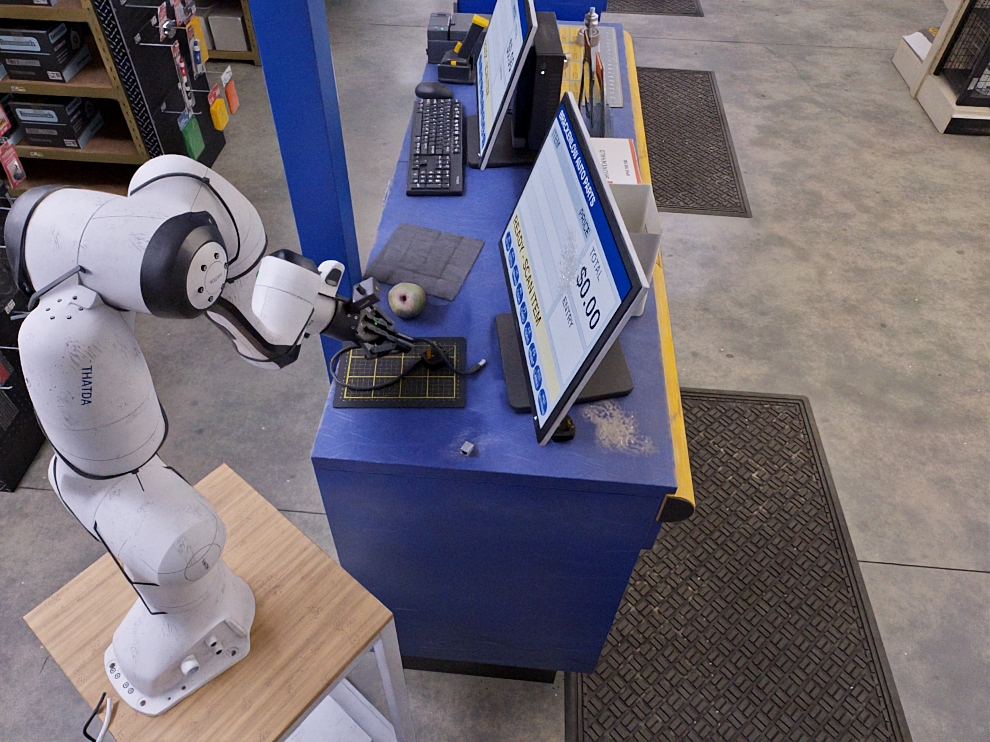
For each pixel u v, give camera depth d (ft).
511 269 4.477
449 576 4.932
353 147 12.253
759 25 15.772
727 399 8.527
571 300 3.557
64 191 2.298
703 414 8.384
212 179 2.555
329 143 3.978
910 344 9.201
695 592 6.908
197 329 9.267
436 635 5.743
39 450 7.968
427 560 4.784
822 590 6.921
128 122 9.850
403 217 5.479
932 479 7.817
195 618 3.257
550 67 5.310
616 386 4.282
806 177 11.761
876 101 13.507
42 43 9.202
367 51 14.734
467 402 4.256
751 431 8.218
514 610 5.247
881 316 9.548
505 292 4.914
